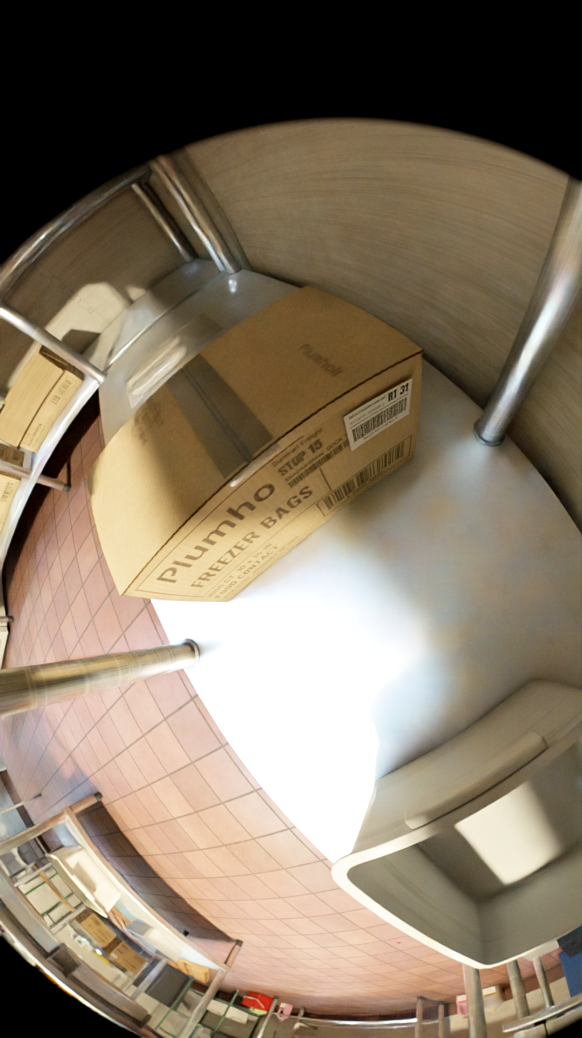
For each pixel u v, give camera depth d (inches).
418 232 5.33
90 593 30.10
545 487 12.76
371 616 14.24
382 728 13.99
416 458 14.03
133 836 29.27
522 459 13.00
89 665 8.26
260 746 15.09
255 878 25.11
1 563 26.89
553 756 6.49
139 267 16.12
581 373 6.46
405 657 13.91
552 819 11.63
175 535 7.63
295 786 14.69
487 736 10.81
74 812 22.78
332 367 6.82
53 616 32.55
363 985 21.15
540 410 10.37
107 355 21.31
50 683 6.09
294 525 12.48
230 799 25.63
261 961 25.13
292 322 7.15
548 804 11.81
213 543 9.41
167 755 27.16
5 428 14.77
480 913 10.62
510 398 9.26
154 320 19.74
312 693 14.64
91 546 30.39
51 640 32.71
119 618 28.70
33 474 23.50
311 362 6.95
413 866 10.94
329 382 6.80
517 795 12.29
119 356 20.98
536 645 12.75
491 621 13.23
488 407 11.00
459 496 13.62
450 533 13.68
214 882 26.31
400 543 14.09
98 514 8.26
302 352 7.03
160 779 27.47
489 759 9.08
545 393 9.22
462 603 13.51
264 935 24.93
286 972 24.12
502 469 13.22
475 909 10.89
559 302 3.52
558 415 9.50
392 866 9.84
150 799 27.96
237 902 25.68
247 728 15.24
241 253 15.48
